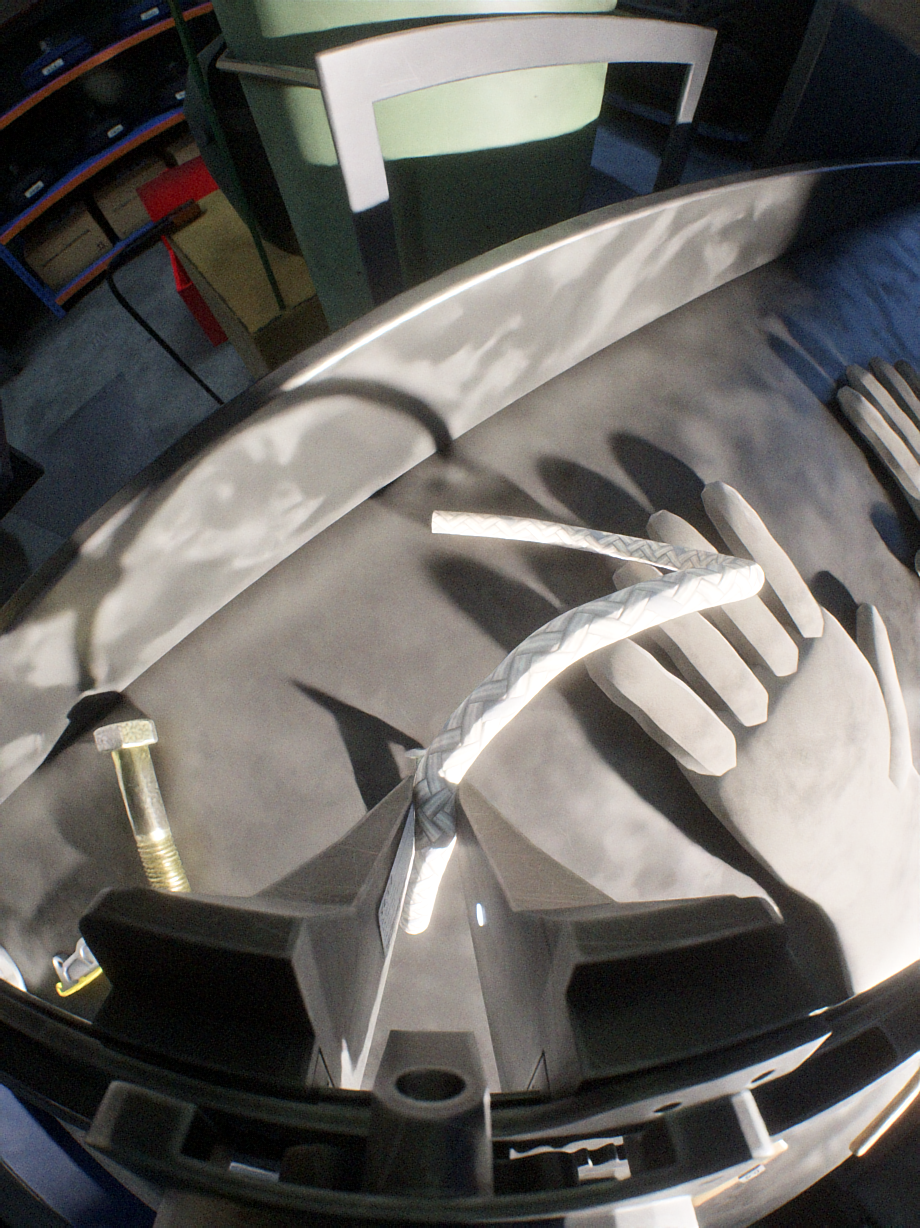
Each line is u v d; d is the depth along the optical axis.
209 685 0.219
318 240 0.258
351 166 0.139
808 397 0.229
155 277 1.449
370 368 0.150
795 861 0.164
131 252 0.508
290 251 0.486
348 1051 0.055
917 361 0.231
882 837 0.161
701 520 0.218
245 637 0.223
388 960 0.082
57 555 0.130
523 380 0.222
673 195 0.146
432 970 0.185
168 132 1.290
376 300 0.219
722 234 0.187
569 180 0.213
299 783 0.207
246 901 0.052
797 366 0.234
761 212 0.181
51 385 1.383
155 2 0.535
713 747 0.177
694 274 0.215
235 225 0.514
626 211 0.144
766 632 0.187
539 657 0.097
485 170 0.188
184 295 1.082
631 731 0.201
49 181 0.967
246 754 0.211
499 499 0.227
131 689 0.222
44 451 1.300
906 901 0.148
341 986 0.054
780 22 0.249
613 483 0.225
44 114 0.814
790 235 0.227
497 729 0.101
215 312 0.684
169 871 0.186
